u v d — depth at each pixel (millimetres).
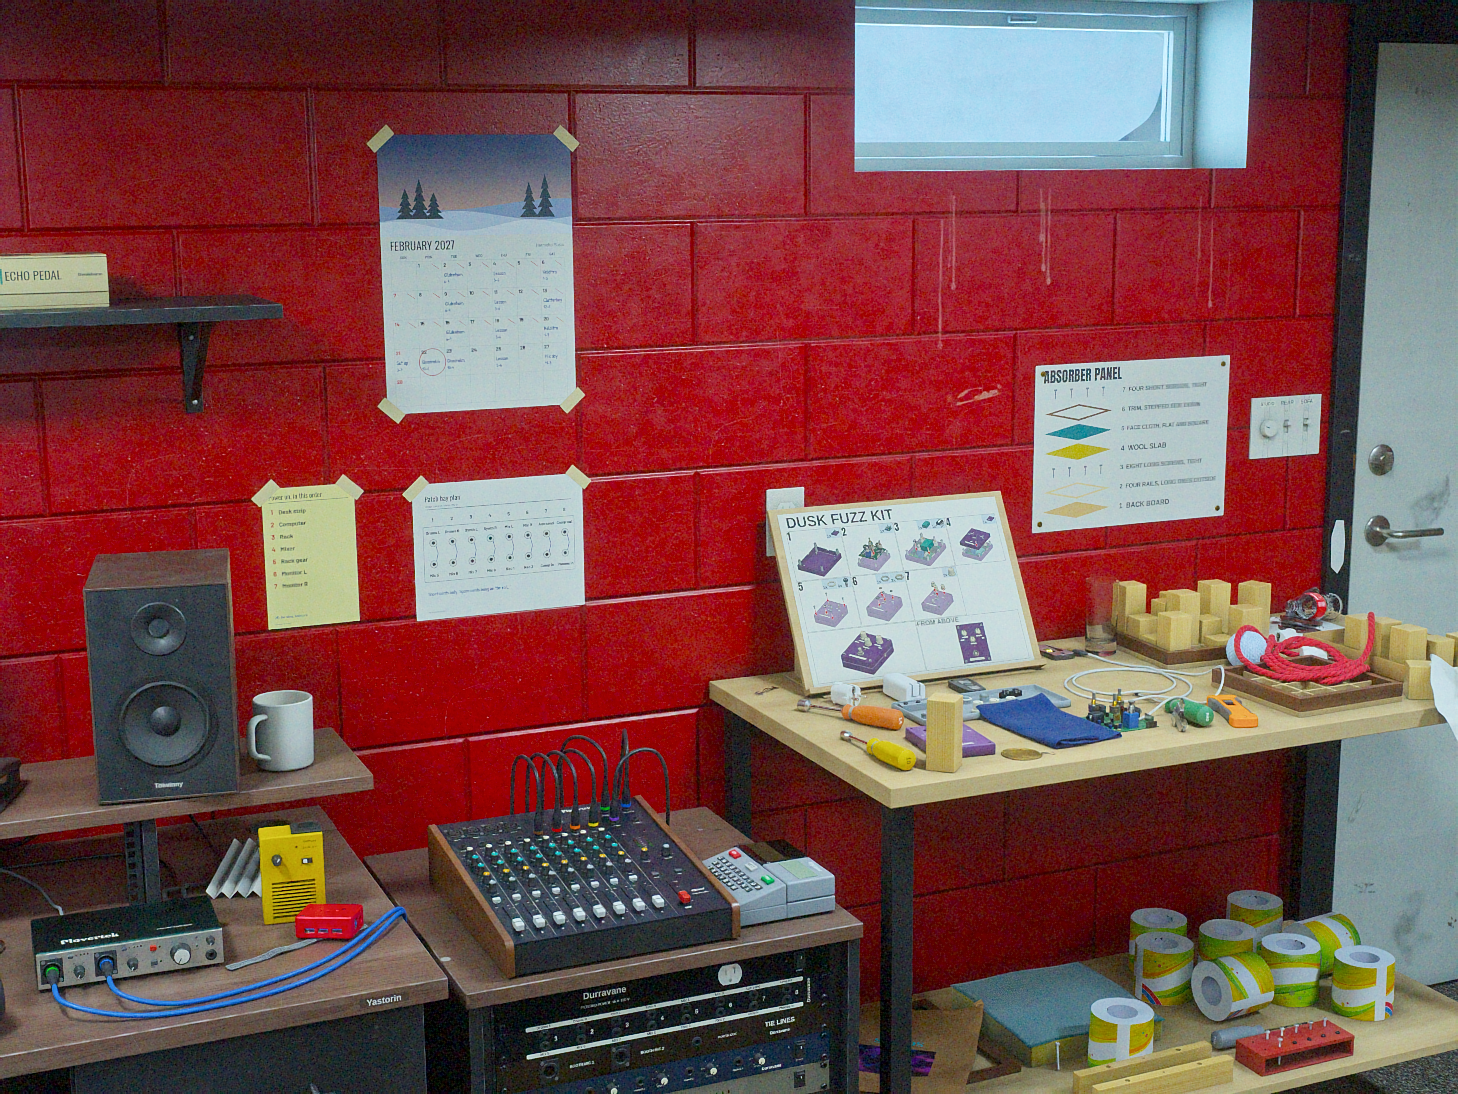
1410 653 3275
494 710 3169
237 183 2865
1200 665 3376
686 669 3296
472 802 3182
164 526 2908
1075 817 3677
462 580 3109
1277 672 3226
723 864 2818
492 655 3152
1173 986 3487
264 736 2691
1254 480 3711
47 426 2817
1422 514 3894
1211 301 3600
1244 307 3632
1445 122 3748
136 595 2522
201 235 2857
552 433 3128
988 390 3441
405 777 3128
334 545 3015
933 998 3532
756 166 3191
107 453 2857
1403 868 4038
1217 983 3468
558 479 3144
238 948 2496
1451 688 3133
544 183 3051
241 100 2848
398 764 3119
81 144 2770
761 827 3407
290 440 2961
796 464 3313
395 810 3131
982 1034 3385
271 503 2965
